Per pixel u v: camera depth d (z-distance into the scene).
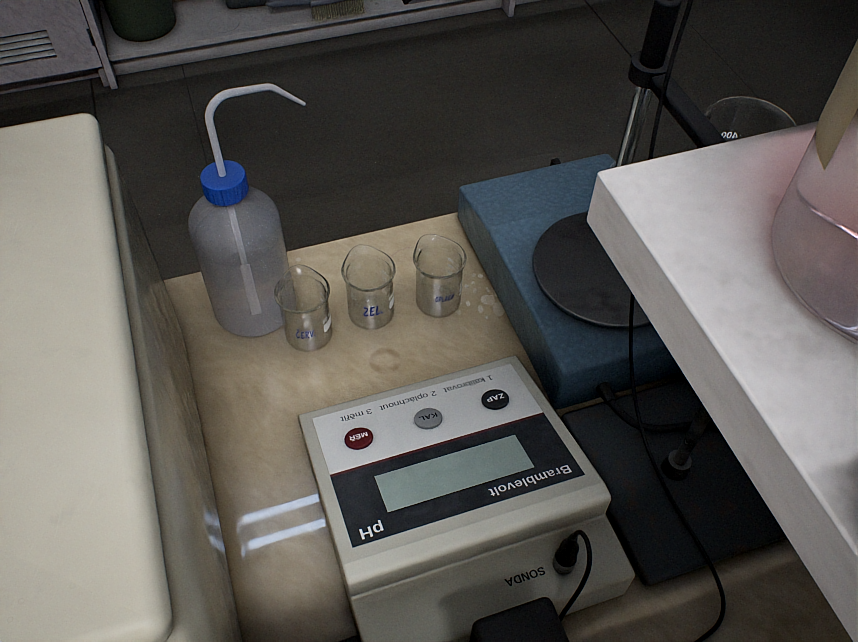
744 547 0.601
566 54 2.379
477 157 2.096
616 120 2.197
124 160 2.066
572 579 0.552
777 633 0.577
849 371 0.168
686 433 0.598
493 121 2.186
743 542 0.601
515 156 2.101
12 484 0.355
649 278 0.192
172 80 2.272
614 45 2.411
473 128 2.167
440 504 0.563
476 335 0.734
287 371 0.707
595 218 0.212
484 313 0.750
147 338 0.462
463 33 2.436
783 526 0.164
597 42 2.419
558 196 0.757
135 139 2.117
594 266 0.687
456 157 2.095
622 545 0.615
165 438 0.431
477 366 0.681
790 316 0.177
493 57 2.364
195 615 0.379
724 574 0.603
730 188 0.202
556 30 2.453
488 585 0.548
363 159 2.084
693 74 2.330
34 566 0.332
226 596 0.520
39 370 0.391
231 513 0.626
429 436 0.618
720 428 0.178
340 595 0.588
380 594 0.543
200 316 0.742
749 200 0.199
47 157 0.484
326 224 1.940
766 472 0.165
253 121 2.169
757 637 0.575
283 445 0.662
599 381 0.659
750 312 0.178
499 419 0.627
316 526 0.620
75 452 0.365
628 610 0.585
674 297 0.183
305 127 2.157
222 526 0.619
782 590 0.596
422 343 0.728
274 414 0.680
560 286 0.673
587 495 0.562
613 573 0.555
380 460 0.601
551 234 0.709
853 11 2.545
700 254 0.188
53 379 0.388
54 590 0.327
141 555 0.337
